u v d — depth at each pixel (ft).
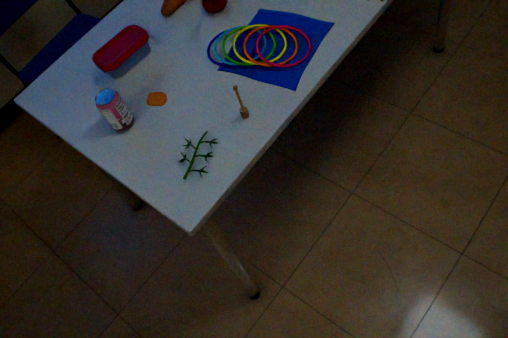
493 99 6.323
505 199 5.554
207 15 4.757
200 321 5.578
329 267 5.591
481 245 5.333
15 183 7.398
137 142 4.051
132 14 5.047
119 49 4.442
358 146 6.391
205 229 4.015
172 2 4.827
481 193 5.661
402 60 7.022
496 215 5.477
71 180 7.172
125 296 5.956
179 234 6.266
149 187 3.769
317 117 6.796
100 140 4.159
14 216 7.044
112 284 6.085
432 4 7.510
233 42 4.293
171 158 3.877
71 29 6.669
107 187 6.947
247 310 5.529
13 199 7.229
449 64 6.796
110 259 6.289
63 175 7.262
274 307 5.479
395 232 5.642
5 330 6.057
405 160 6.124
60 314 6.013
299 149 6.571
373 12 4.276
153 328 5.654
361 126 6.552
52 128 4.378
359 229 5.762
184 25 4.752
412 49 7.095
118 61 4.355
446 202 5.700
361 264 5.526
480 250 5.306
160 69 4.479
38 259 6.537
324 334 5.198
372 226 5.746
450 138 6.151
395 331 5.052
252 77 4.156
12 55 7.693
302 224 5.961
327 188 6.155
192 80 4.305
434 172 5.945
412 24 7.368
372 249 5.593
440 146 6.121
